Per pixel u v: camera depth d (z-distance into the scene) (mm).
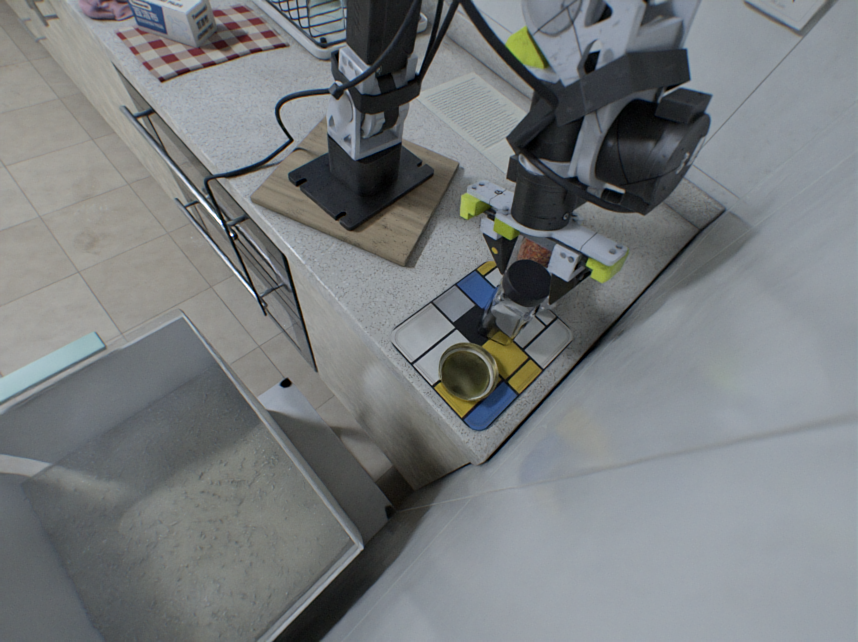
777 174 484
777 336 130
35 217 1344
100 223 1379
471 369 461
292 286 728
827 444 76
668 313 309
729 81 541
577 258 322
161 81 594
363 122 449
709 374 149
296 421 780
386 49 344
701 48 543
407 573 286
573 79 228
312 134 585
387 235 521
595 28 205
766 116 534
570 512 146
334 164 523
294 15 738
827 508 65
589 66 238
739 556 71
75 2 645
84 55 966
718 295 233
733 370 135
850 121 374
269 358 1264
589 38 210
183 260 1371
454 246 549
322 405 1225
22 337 1157
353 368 741
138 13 614
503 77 771
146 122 854
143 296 1284
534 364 482
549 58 232
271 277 825
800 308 133
